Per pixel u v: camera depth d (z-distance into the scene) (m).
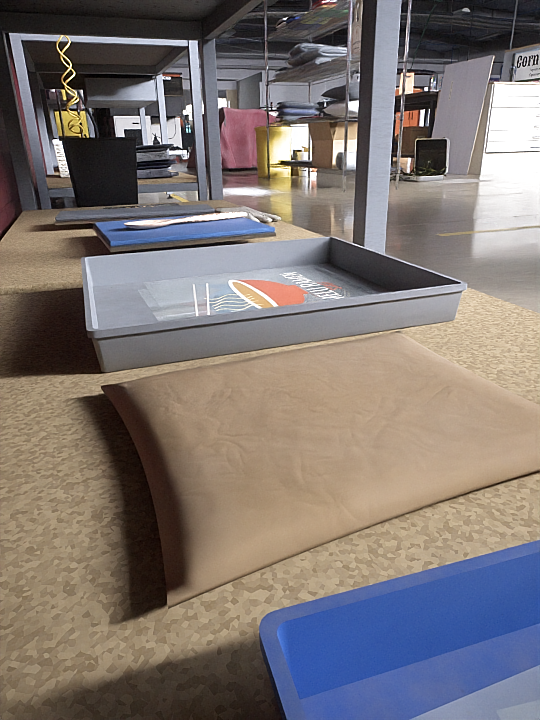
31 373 0.478
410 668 0.202
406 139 7.019
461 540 0.269
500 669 0.201
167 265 0.787
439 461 0.300
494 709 0.187
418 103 7.175
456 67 5.761
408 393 0.378
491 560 0.203
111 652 0.214
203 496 0.274
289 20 4.651
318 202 3.391
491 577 0.203
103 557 0.263
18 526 0.286
